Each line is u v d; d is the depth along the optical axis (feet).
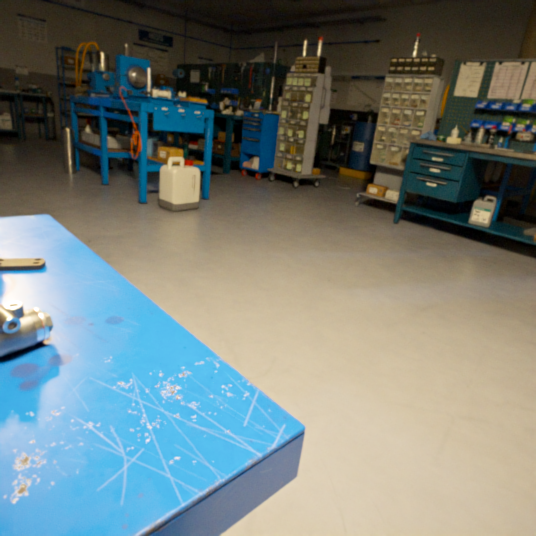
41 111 25.487
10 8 23.959
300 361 5.303
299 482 3.502
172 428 0.684
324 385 4.870
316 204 15.665
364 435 4.138
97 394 0.741
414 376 5.262
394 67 14.424
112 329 0.959
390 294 7.849
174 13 30.118
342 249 10.347
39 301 1.044
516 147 12.738
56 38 26.078
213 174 19.955
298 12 28.138
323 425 4.213
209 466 0.619
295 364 5.225
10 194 11.824
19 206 10.719
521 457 4.074
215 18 32.922
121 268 7.539
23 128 24.925
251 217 12.462
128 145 15.292
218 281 7.491
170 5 30.348
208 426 0.699
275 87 32.811
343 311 6.888
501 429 4.450
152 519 0.528
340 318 6.624
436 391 4.999
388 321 6.718
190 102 12.642
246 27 34.118
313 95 17.485
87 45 14.390
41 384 0.748
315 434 4.076
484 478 3.764
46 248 1.404
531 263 11.205
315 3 25.518
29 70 25.646
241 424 0.713
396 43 24.652
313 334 6.022
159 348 0.907
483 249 12.068
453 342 6.270
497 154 11.269
